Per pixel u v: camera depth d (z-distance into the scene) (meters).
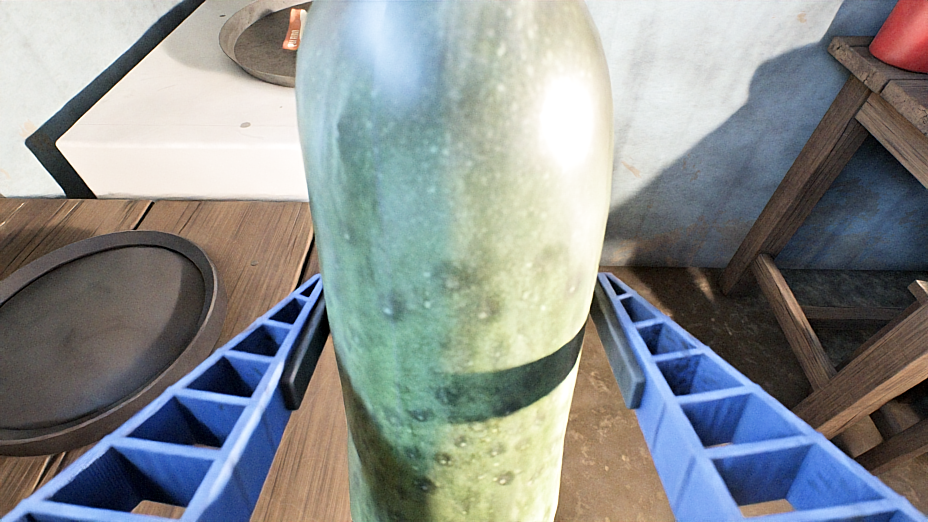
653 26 0.944
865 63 0.861
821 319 1.131
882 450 0.988
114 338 0.327
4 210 0.442
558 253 0.065
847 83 0.962
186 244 0.382
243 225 0.427
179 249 0.383
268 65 0.612
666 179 1.234
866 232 1.364
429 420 0.077
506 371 0.073
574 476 1.071
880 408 1.005
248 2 0.770
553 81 0.053
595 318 0.093
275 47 0.648
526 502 0.095
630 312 0.092
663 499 1.038
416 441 0.080
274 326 0.082
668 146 1.156
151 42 0.727
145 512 0.268
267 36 0.672
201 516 0.051
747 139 1.137
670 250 1.440
